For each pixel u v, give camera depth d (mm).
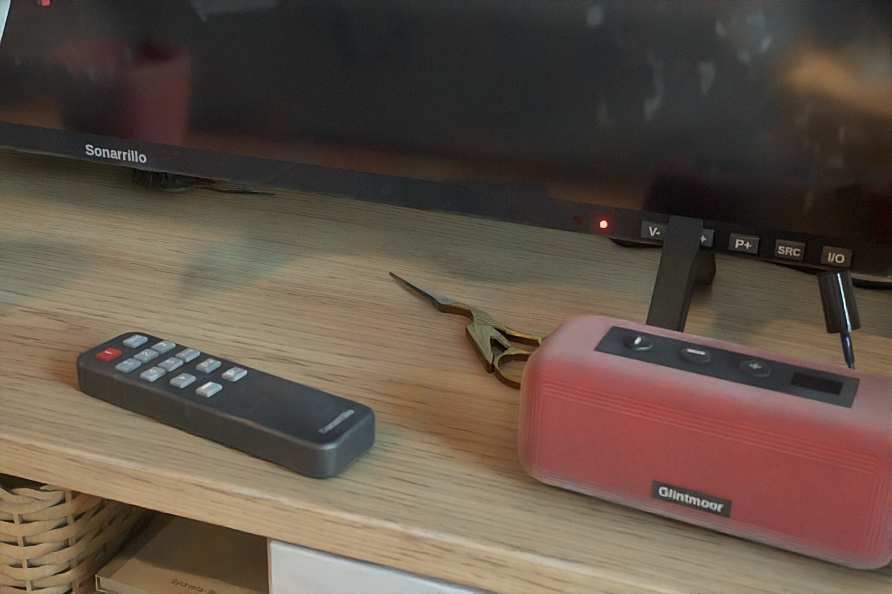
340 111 694
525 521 527
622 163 649
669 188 646
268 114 710
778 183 625
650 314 626
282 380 597
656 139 638
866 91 593
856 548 482
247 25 692
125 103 741
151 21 712
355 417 564
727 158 629
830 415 480
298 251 804
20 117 772
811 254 634
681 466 504
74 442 576
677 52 616
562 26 631
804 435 477
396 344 681
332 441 545
